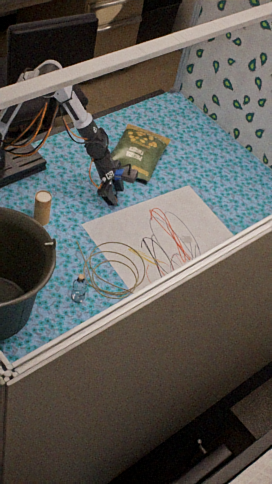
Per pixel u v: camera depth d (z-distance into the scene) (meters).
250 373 1.777
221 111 2.479
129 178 2.036
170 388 1.346
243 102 2.373
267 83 2.252
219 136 2.475
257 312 1.393
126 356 1.045
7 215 1.740
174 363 1.245
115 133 2.386
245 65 2.297
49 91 1.231
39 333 1.786
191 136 2.447
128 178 2.037
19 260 1.815
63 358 0.887
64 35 2.802
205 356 1.357
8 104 1.183
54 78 1.240
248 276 1.182
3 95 1.182
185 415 1.603
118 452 1.420
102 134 1.984
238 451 1.774
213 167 2.354
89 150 1.980
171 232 2.112
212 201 2.238
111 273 1.962
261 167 2.398
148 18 4.054
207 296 1.107
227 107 2.446
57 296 1.875
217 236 2.134
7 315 1.638
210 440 2.402
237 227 2.176
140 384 1.193
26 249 1.775
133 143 2.287
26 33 2.695
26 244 1.765
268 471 1.392
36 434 1.016
